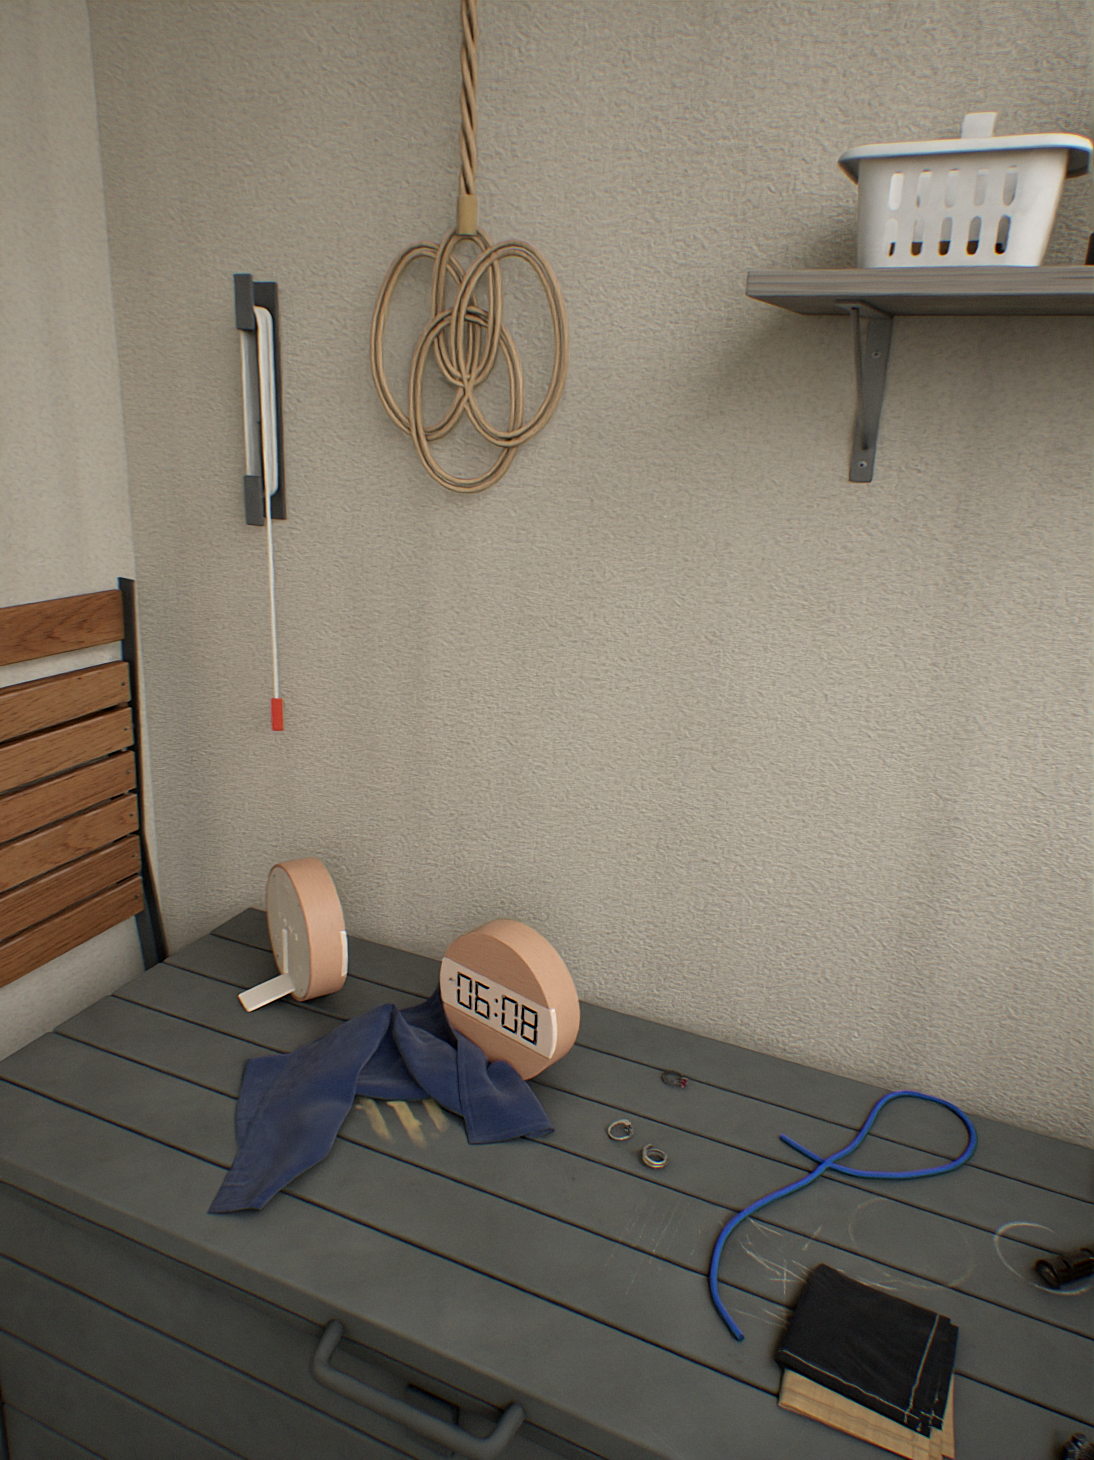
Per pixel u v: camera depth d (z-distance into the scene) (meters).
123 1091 1.021
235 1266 0.837
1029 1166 0.970
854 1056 1.140
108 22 1.202
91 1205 0.897
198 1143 0.956
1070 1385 0.759
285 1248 0.846
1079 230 0.871
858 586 1.014
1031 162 0.742
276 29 1.120
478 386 1.126
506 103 1.039
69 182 1.221
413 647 1.244
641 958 1.221
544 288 1.029
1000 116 0.874
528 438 1.077
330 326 1.182
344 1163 0.938
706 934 1.178
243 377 1.208
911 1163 0.966
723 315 1.003
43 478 1.248
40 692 1.220
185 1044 1.094
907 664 1.013
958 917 1.055
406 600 1.231
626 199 1.014
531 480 1.127
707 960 1.185
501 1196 0.910
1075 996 1.027
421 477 1.182
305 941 1.116
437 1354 0.765
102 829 1.342
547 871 1.245
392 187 1.110
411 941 1.359
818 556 1.022
